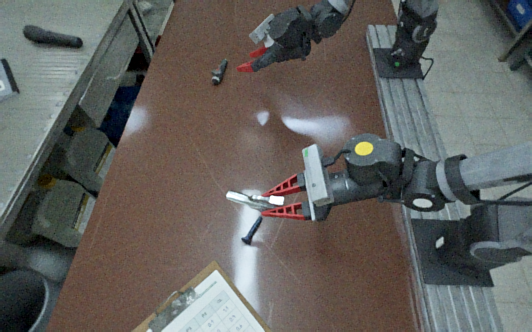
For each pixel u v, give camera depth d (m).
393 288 0.554
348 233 0.613
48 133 0.687
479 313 0.494
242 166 0.704
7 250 1.096
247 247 0.600
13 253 1.089
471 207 0.465
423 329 0.518
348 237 0.608
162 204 0.654
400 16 0.729
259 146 0.734
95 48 0.850
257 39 0.651
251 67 0.702
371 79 0.857
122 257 0.593
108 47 0.911
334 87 0.841
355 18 1.020
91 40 0.870
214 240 0.609
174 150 0.731
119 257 0.593
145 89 0.848
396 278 0.564
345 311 0.535
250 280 0.566
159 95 0.834
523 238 0.374
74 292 0.559
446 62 1.948
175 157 0.720
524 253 0.386
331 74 0.870
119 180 0.688
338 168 0.697
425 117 0.725
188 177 0.690
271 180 0.682
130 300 0.550
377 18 1.019
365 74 0.868
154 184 0.681
